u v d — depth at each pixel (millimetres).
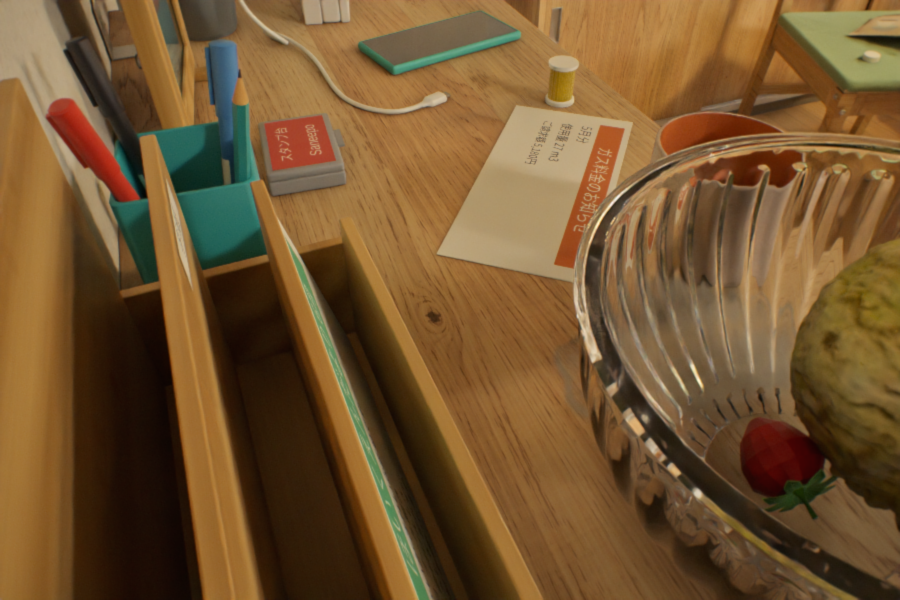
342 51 662
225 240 351
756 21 2017
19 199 192
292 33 695
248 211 344
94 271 261
